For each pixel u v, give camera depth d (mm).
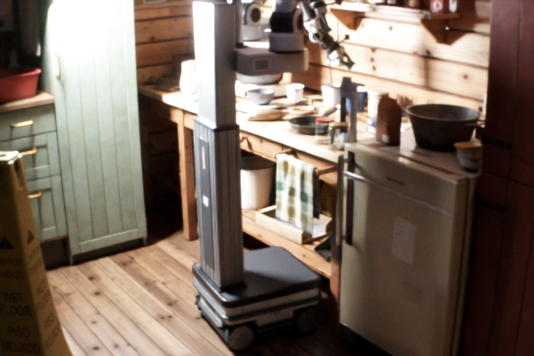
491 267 2228
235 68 2517
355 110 2698
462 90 2874
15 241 2247
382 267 2544
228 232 2711
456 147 2330
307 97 3565
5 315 2339
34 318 2333
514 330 2199
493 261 2215
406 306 2482
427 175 2259
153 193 4393
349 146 2547
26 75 3144
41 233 3399
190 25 4191
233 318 2740
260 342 2894
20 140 3192
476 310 2321
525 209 2065
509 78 2002
